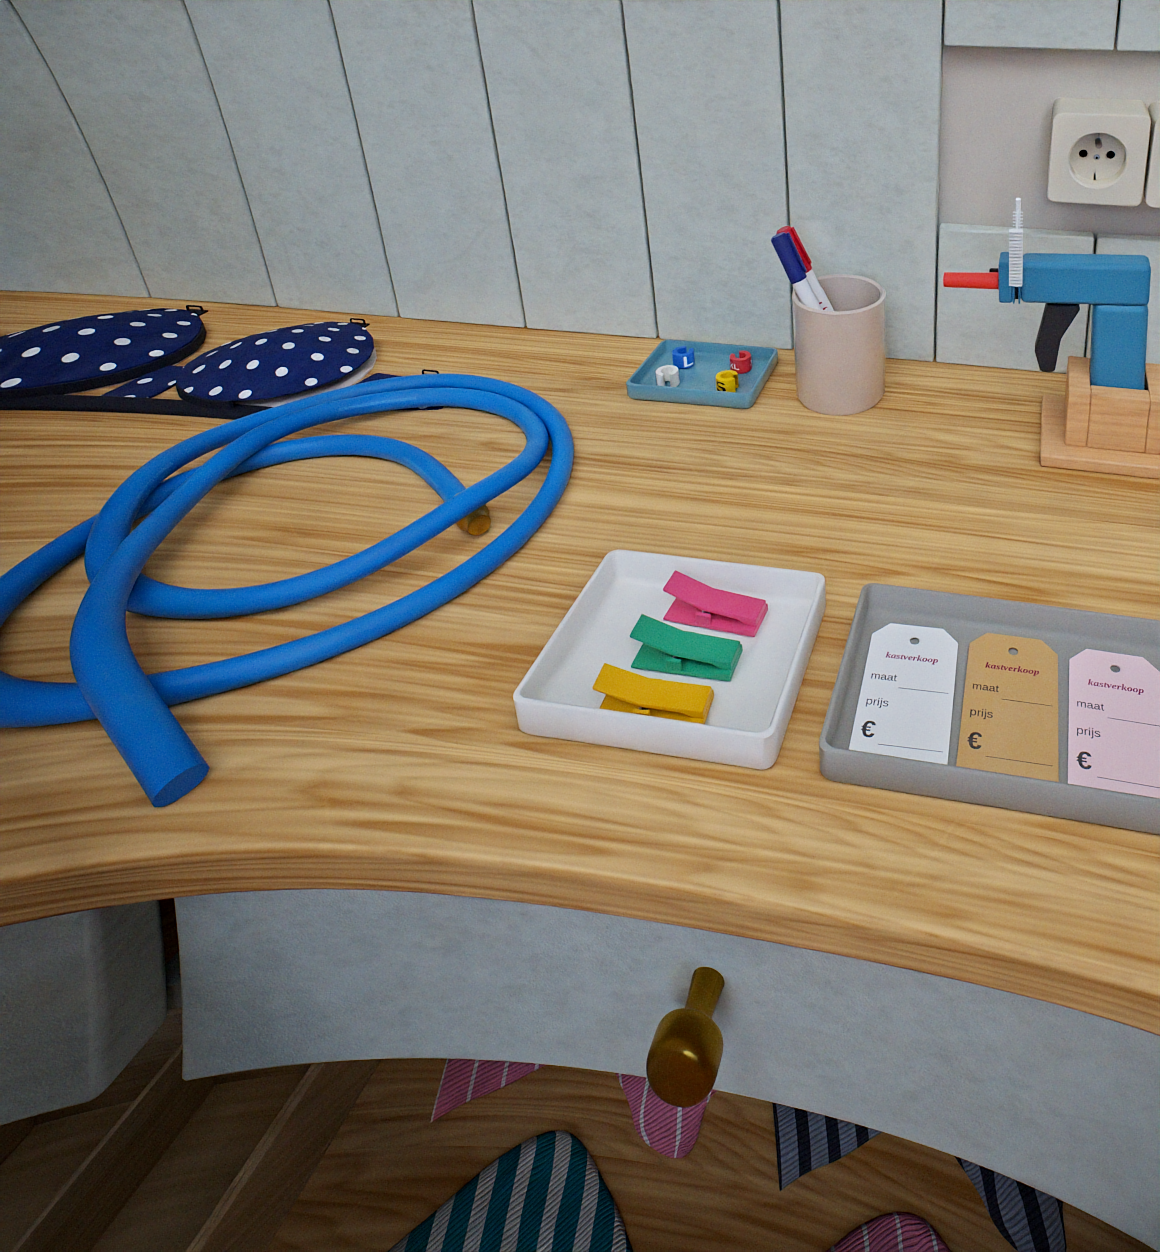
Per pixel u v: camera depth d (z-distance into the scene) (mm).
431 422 680
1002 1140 428
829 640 490
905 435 664
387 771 422
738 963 423
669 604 509
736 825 396
